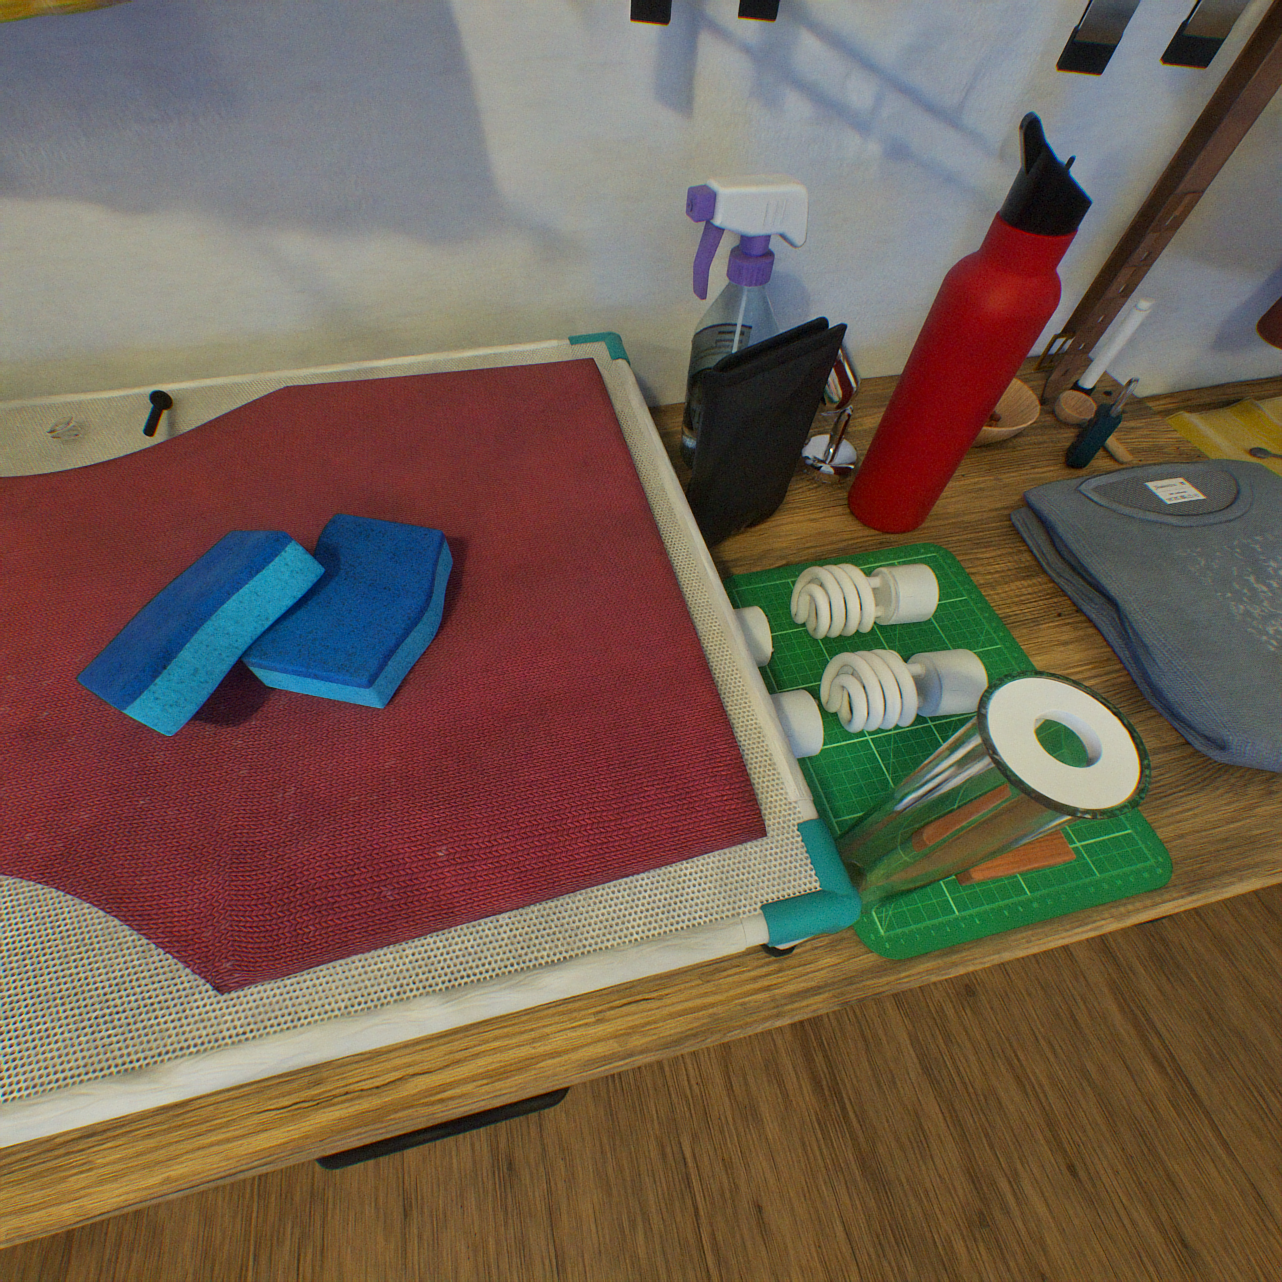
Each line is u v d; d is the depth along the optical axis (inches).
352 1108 11.75
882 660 15.05
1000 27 16.99
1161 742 16.40
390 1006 8.79
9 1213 10.85
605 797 10.32
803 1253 35.70
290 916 9.24
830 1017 42.42
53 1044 8.51
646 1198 36.97
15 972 9.06
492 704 11.31
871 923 13.64
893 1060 41.06
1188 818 15.22
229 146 15.38
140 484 14.53
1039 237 13.34
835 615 16.48
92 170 15.16
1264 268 26.15
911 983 13.12
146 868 9.57
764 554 20.07
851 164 19.02
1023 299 14.10
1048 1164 38.12
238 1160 11.30
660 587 12.92
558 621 12.41
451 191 17.23
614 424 16.02
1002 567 19.89
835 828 14.84
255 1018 8.71
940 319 15.40
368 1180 37.26
